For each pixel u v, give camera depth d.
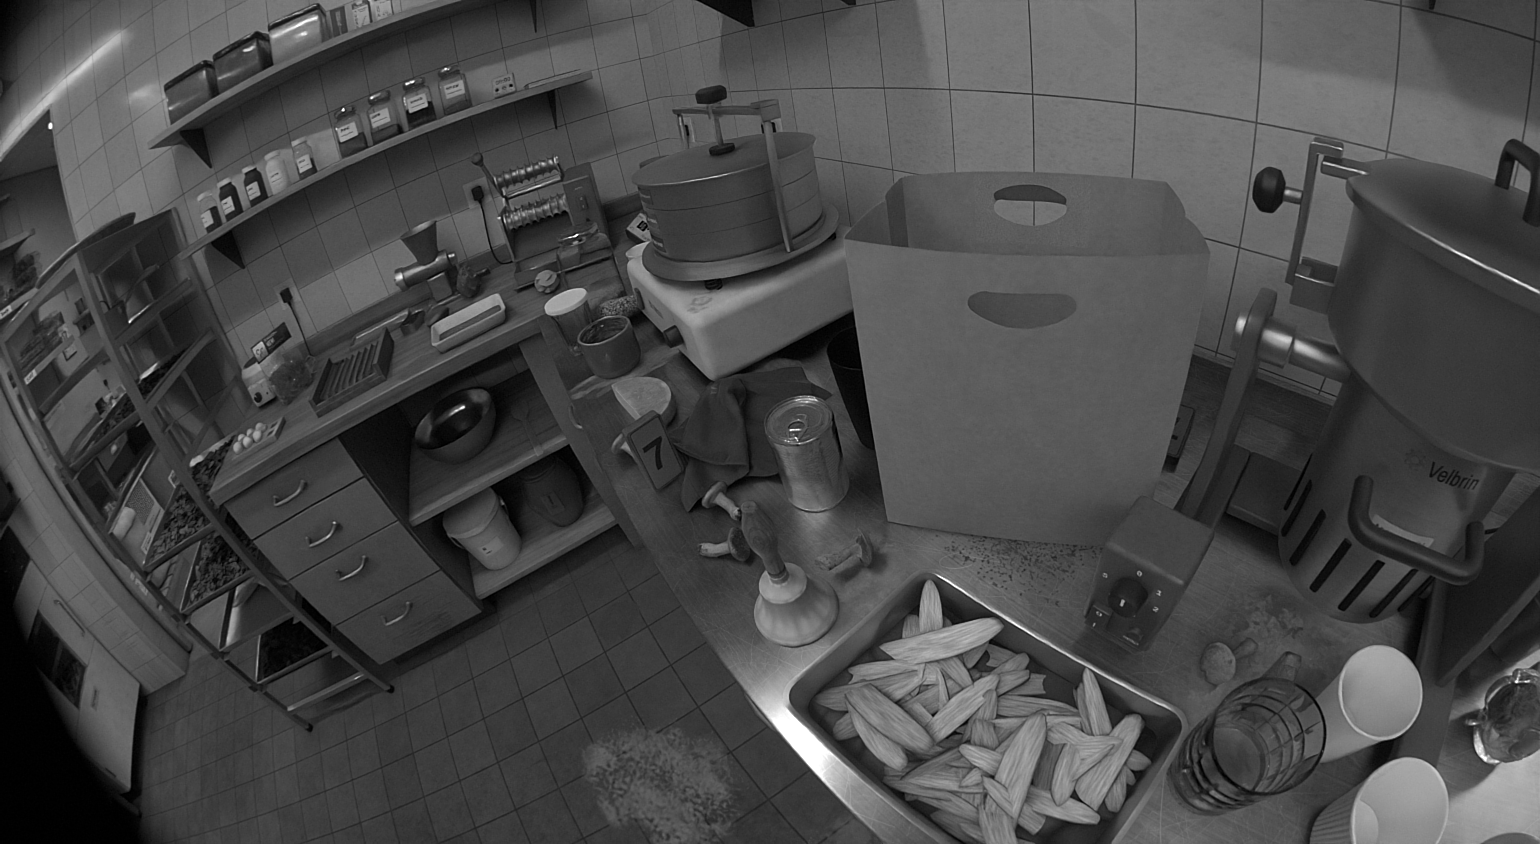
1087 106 0.631
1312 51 0.400
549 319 1.031
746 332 0.751
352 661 0.710
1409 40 0.316
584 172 1.294
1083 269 0.326
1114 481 0.418
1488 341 0.140
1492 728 0.137
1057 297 0.552
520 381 1.489
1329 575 0.265
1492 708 0.151
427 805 0.541
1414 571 0.211
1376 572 0.230
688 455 0.621
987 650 0.381
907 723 0.301
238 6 0.516
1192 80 0.516
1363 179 0.224
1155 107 0.564
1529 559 0.167
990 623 0.378
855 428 0.617
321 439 0.686
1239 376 0.324
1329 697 0.225
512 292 1.199
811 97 1.045
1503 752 0.113
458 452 1.079
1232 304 0.584
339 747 0.549
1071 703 0.322
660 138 1.715
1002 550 0.485
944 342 0.383
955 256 0.345
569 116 1.461
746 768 0.851
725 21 1.175
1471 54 0.269
